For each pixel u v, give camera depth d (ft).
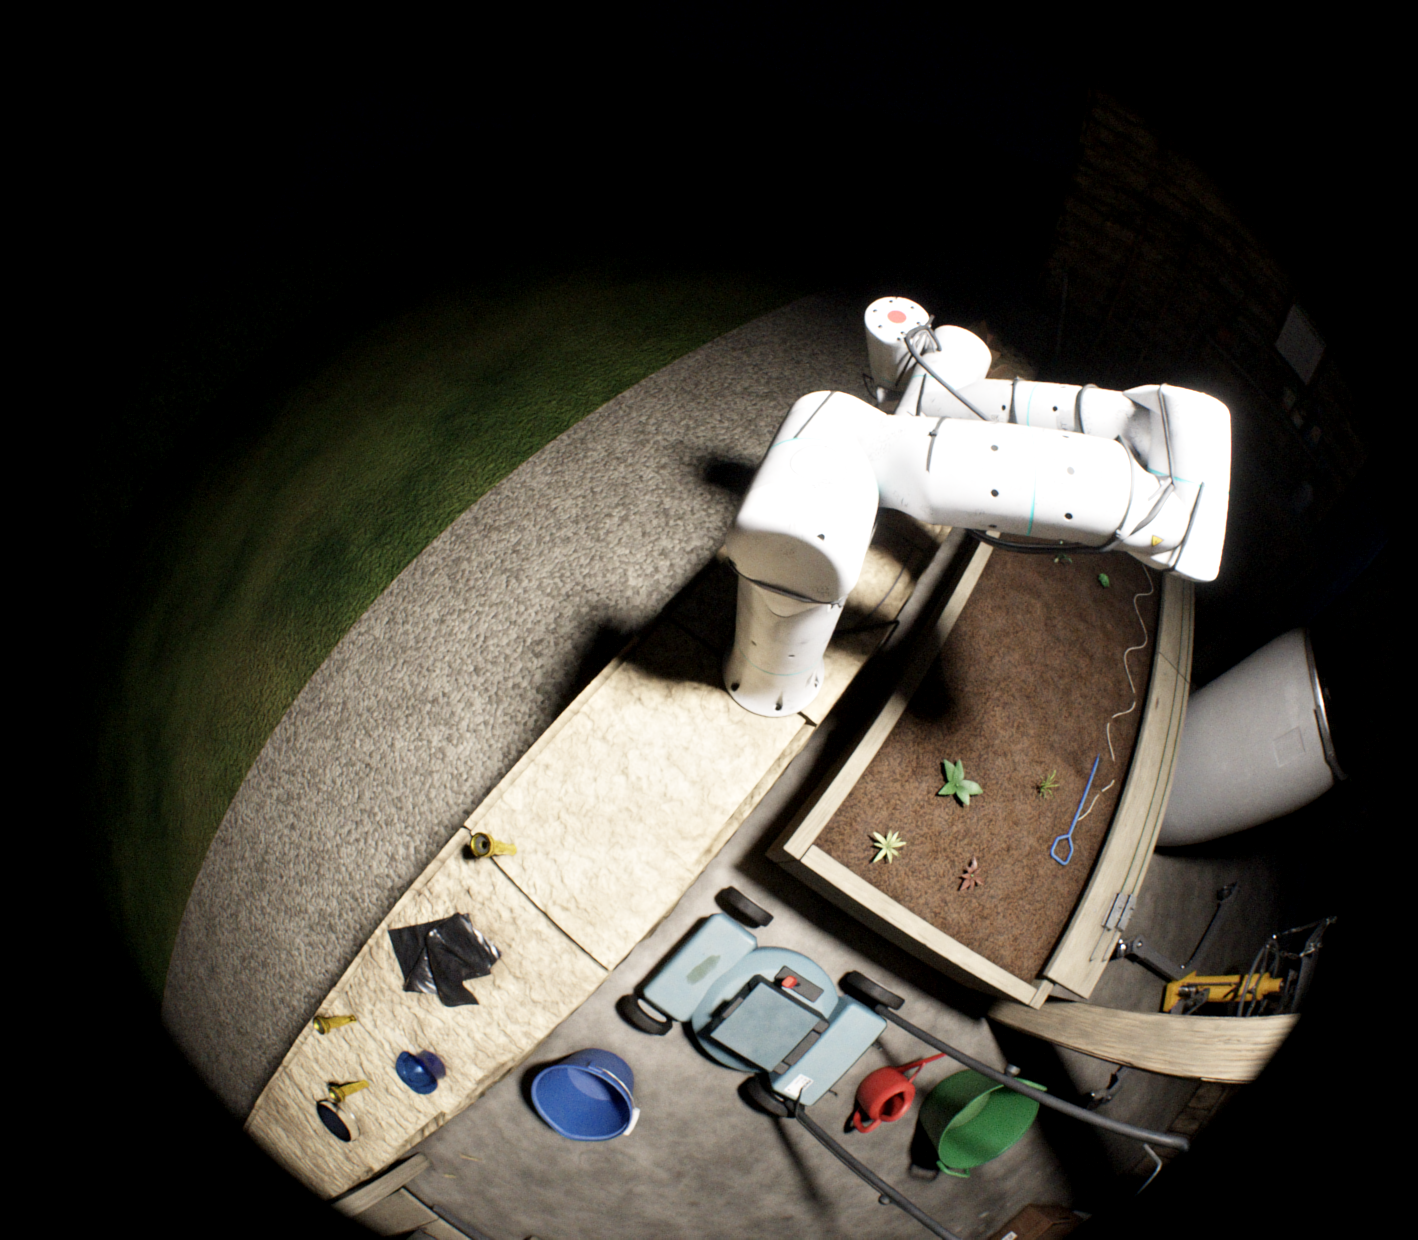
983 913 2.595
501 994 1.746
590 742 2.348
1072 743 3.092
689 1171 2.398
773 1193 2.233
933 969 3.383
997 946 2.475
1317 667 1.319
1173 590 3.552
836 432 1.324
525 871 2.044
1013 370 4.110
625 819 2.185
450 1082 1.437
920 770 3.057
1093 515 1.012
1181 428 0.787
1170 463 0.860
